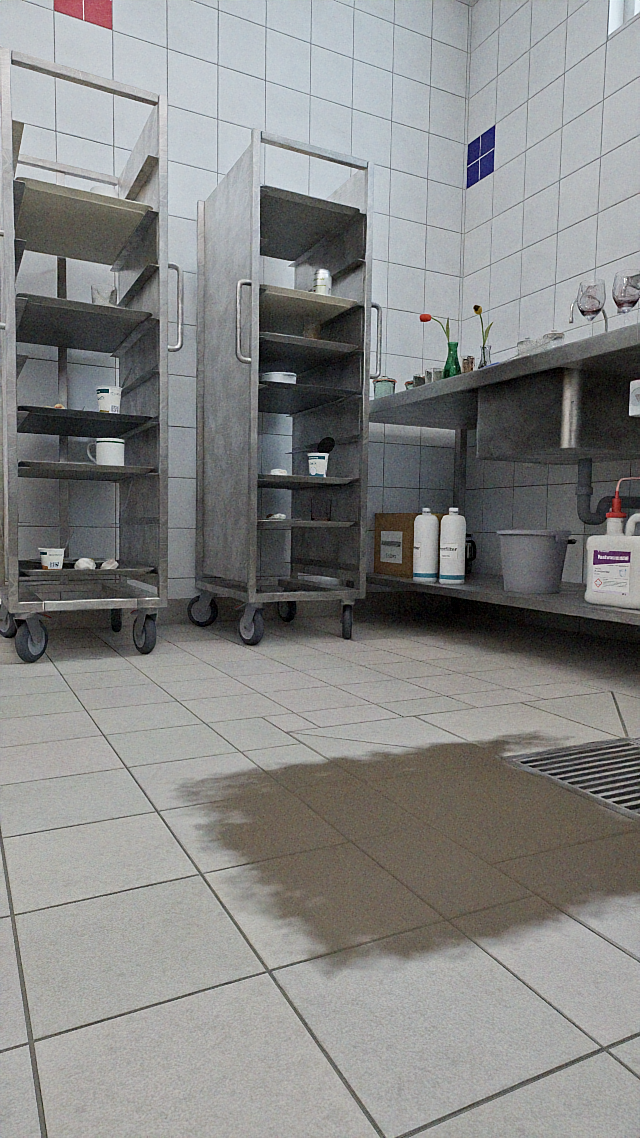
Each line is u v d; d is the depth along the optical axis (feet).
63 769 3.867
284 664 6.859
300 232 8.510
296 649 7.671
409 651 7.661
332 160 7.774
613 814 3.409
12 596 6.456
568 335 9.328
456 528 8.392
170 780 3.721
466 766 4.033
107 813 3.293
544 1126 1.628
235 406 8.100
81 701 5.330
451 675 6.459
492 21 10.590
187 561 9.490
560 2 9.435
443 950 2.276
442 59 10.815
